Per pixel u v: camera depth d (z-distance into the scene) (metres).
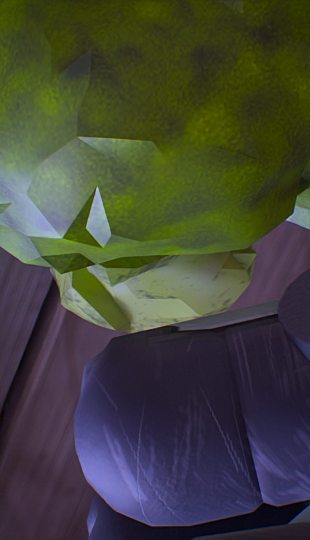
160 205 0.185
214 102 0.182
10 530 0.419
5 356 0.380
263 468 0.089
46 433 0.401
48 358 0.384
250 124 0.183
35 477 0.409
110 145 0.179
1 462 0.402
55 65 0.181
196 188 0.185
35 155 0.183
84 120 0.179
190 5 0.184
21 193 0.186
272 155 0.187
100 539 0.104
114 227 0.186
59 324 0.379
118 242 0.189
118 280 0.286
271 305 0.095
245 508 0.092
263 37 0.186
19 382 0.396
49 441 0.403
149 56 0.180
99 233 0.187
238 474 0.089
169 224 0.188
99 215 0.185
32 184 0.185
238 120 0.183
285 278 0.398
